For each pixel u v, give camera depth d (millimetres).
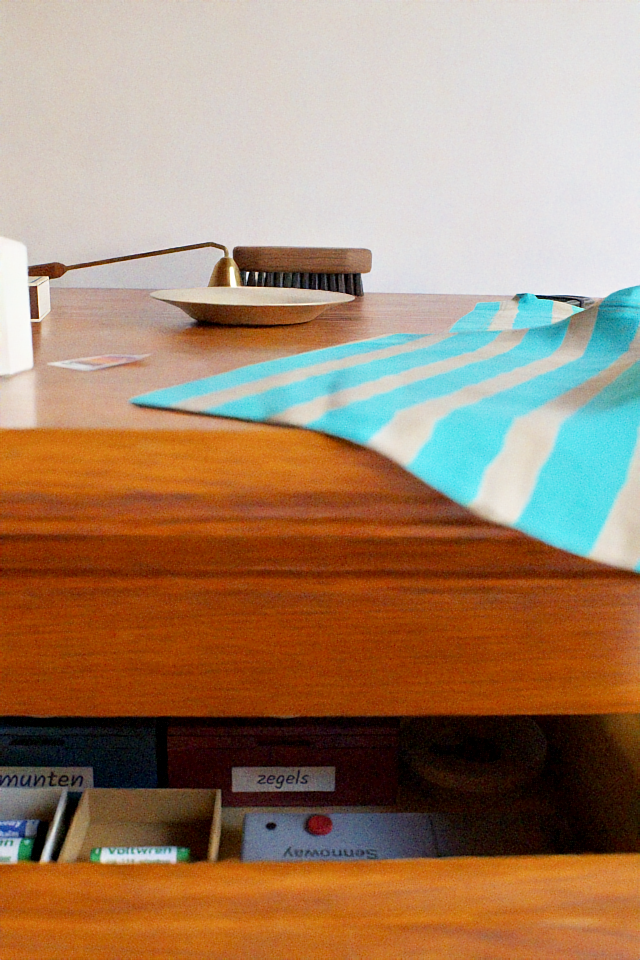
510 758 480
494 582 320
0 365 340
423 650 336
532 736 479
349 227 825
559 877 249
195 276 831
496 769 470
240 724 427
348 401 293
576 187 823
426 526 276
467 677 340
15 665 331
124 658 332
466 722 502
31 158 795
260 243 825
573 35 785
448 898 247
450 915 246
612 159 817
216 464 262
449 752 485
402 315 596
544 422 270
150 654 332
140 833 411
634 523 258
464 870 250
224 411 281
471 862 252
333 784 435
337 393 308
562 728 457
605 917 247
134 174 803
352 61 784
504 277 844
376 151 807
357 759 432
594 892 249
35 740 421
